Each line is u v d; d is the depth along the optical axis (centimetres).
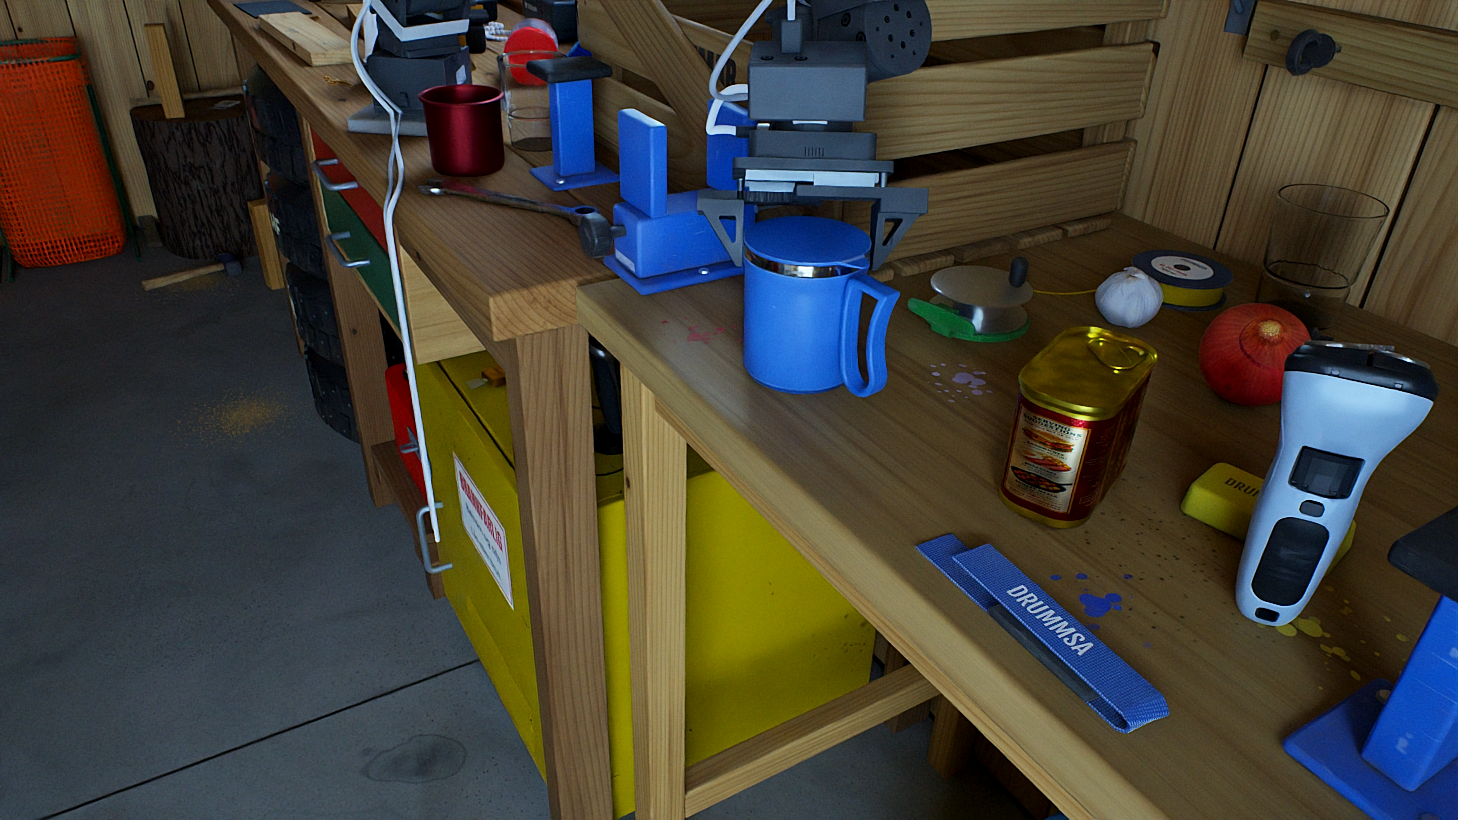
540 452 96.4
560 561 104.1
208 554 188.7
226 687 160.9
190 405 234.0
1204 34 92.4
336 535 194.7
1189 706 46.6
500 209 100.1
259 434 224.3
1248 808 41.8
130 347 257.4
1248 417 69.3
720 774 119.6
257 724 154.7
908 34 62.2
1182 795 42.3
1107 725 45.5
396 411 182.2
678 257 85.2
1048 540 57.0
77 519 196.6
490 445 121.3
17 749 149.2
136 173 319.8
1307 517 46.7
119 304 278.5
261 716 156.1
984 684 49.5
